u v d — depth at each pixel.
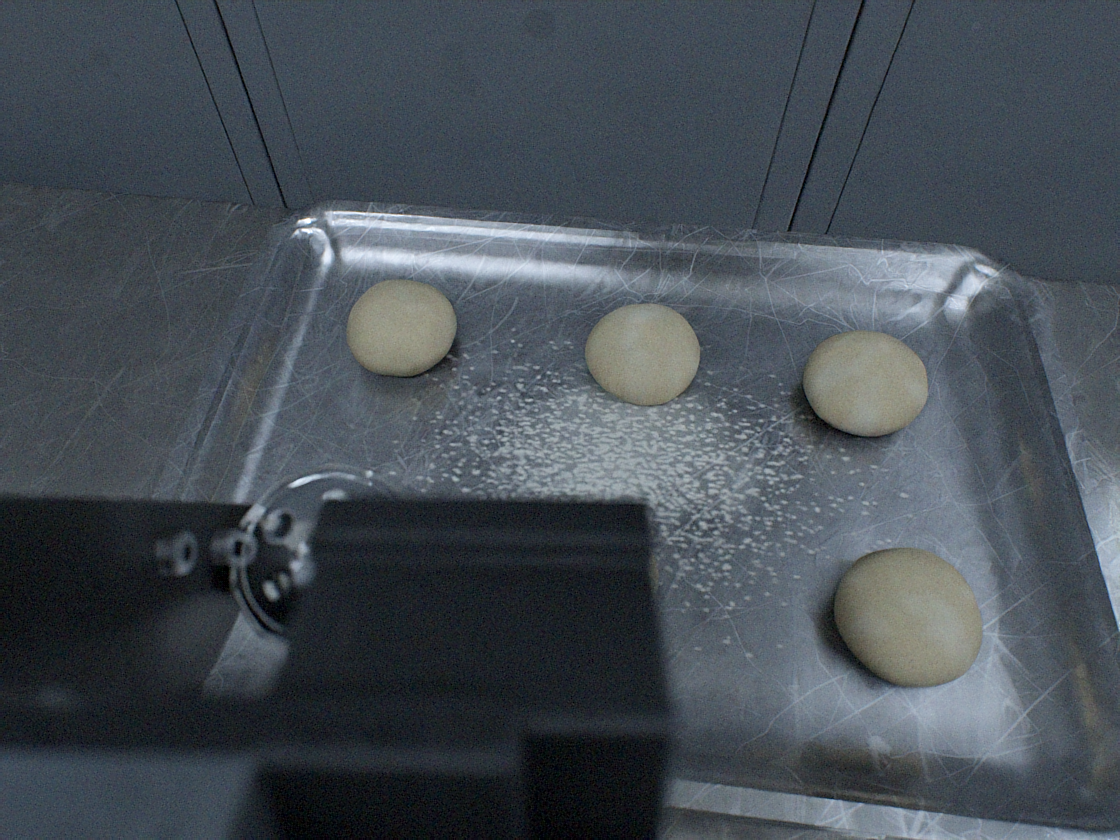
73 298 0.405
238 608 0.143
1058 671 0.287
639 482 0.336
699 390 0.363
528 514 0.061
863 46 0.368
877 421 0.330
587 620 0.054
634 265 0.395
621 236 0.393
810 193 0.438
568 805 0.052
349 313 0.392
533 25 0.383
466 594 0.056
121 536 0.104
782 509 0.329
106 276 0.412
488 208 0.481
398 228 0.403
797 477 0.337
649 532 0.059
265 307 0.375
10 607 0.083
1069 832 0.246
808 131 0.408
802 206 0.446
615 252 0.394
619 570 0.058
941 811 0.251
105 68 0.440
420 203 0.486
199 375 0.376
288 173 0.482
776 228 0.461
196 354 0.383
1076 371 0.368
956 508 0.328
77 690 0.095
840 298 0.387
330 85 0.427
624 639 0.053
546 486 0.336
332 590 0.057
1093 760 0.268
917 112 0.390
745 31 0.371
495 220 0.398
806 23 0.363
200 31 0.412
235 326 0.363
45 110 0.470
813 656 0.296
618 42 0.384
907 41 0.363
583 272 0.397
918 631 0.273
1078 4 0.340
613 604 0.056
